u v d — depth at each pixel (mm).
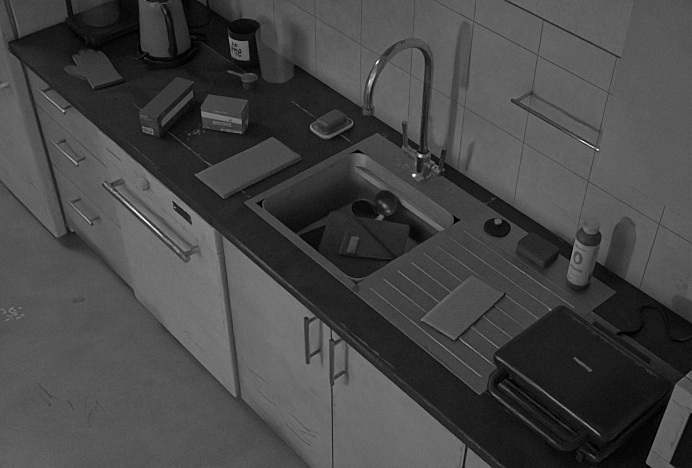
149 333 3383
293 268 2333
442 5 2357
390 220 2700
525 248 2347
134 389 3201
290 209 2609
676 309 2229
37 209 3688
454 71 2437
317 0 2748
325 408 2573
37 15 3112
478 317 2211
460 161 2589
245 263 2532
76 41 3083
